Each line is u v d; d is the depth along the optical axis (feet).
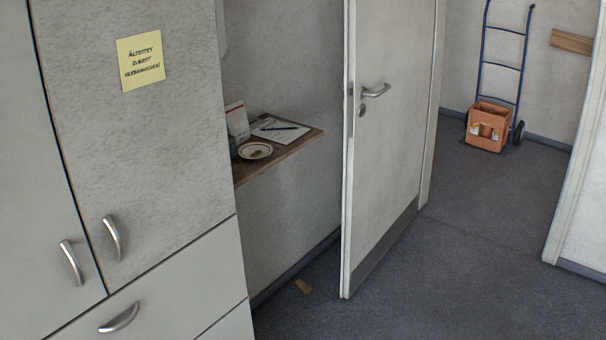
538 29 10.669
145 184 3.077
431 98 8.218
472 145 11.813
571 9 9.845
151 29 2.733
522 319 6.745
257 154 5.105
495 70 11.968
